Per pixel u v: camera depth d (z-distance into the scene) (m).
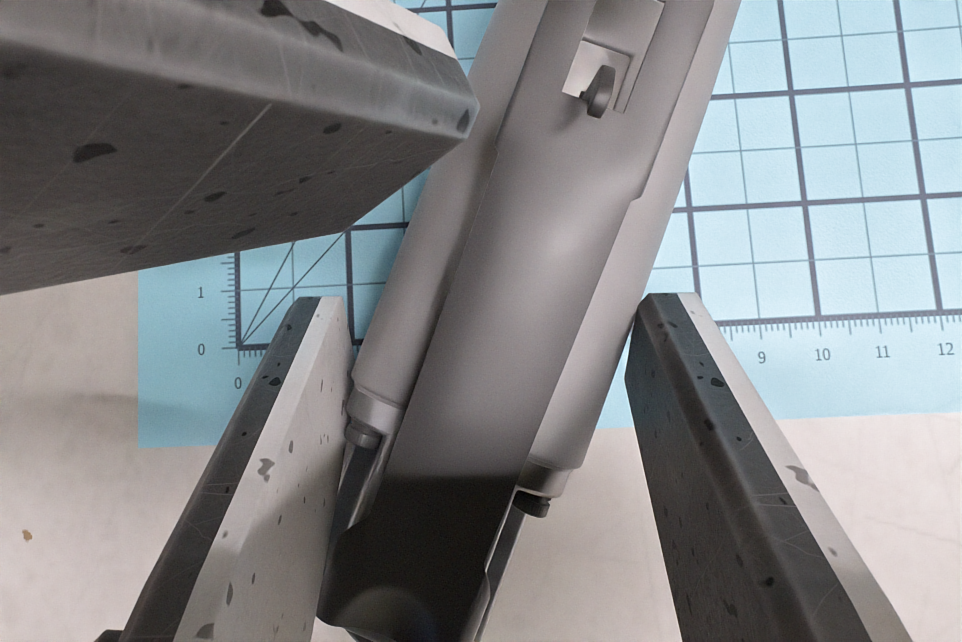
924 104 0.130
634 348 0.094
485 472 0.081
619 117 0.079
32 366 0.133
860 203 0.128
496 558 0.097
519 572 0.125
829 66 0.131
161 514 0.129
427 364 0.081
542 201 0.080
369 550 0.082
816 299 0.126
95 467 0.130
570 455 0.087
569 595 0.124
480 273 0.081
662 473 0.079
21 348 0.134
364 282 0.130
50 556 0.129
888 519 0.123
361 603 0.083
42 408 0.132
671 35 0.079
